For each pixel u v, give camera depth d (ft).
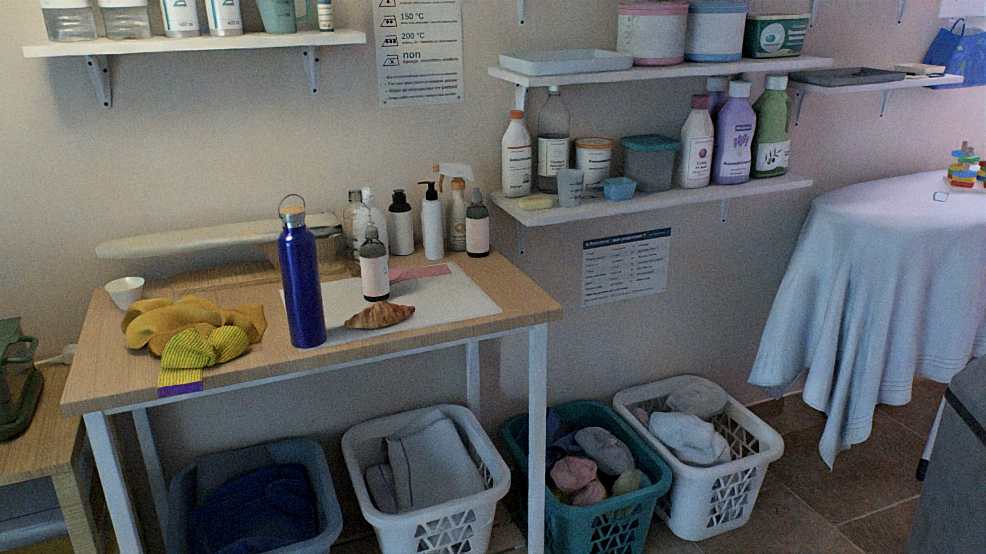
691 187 6.126
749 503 6.697
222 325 4.170
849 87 6.415
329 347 4.258
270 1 4.936
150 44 4.264
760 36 5.909
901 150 7.816
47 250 4.953
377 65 5.356
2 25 4.416
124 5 4.272
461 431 6.410
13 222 4.815
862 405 6.655
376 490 6.053
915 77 6.779
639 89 6.295
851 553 6.524
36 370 4.750
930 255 6.296
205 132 5.073
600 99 6.182
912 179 7.523
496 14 5.572
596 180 6.029
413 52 5.423
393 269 5.341
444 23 5.435
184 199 5.177
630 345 7.313
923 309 6.631
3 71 4.500
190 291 4.993
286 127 5.271
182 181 5.129
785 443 8.055
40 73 4.577
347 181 5.588
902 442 8.052
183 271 5.354
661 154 6.628
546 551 6.495
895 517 6.949
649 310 7.244
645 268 7.024
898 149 7.793
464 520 5.520
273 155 5.306
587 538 5.981
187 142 5.051
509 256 6.390
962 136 8.112
